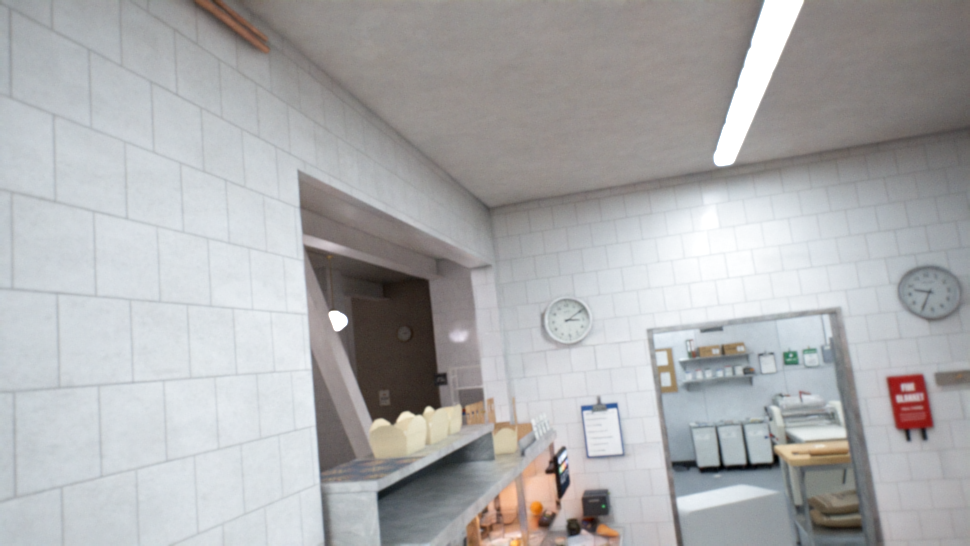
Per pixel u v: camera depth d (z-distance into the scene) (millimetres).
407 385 11583
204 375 1385
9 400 961
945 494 3514
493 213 4341
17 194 1021
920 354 3613
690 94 2729
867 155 3789
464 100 2536
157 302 1281
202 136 1492
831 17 2180
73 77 1158
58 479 1020
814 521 5765
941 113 3363
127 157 1258
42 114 1085
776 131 3365
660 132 3179
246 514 1455
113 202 1208
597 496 3787
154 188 1318
